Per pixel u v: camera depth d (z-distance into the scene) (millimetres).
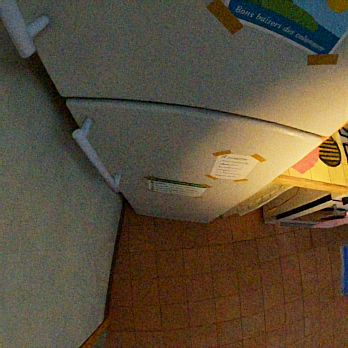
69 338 535
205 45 192
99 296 921
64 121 476
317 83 199
